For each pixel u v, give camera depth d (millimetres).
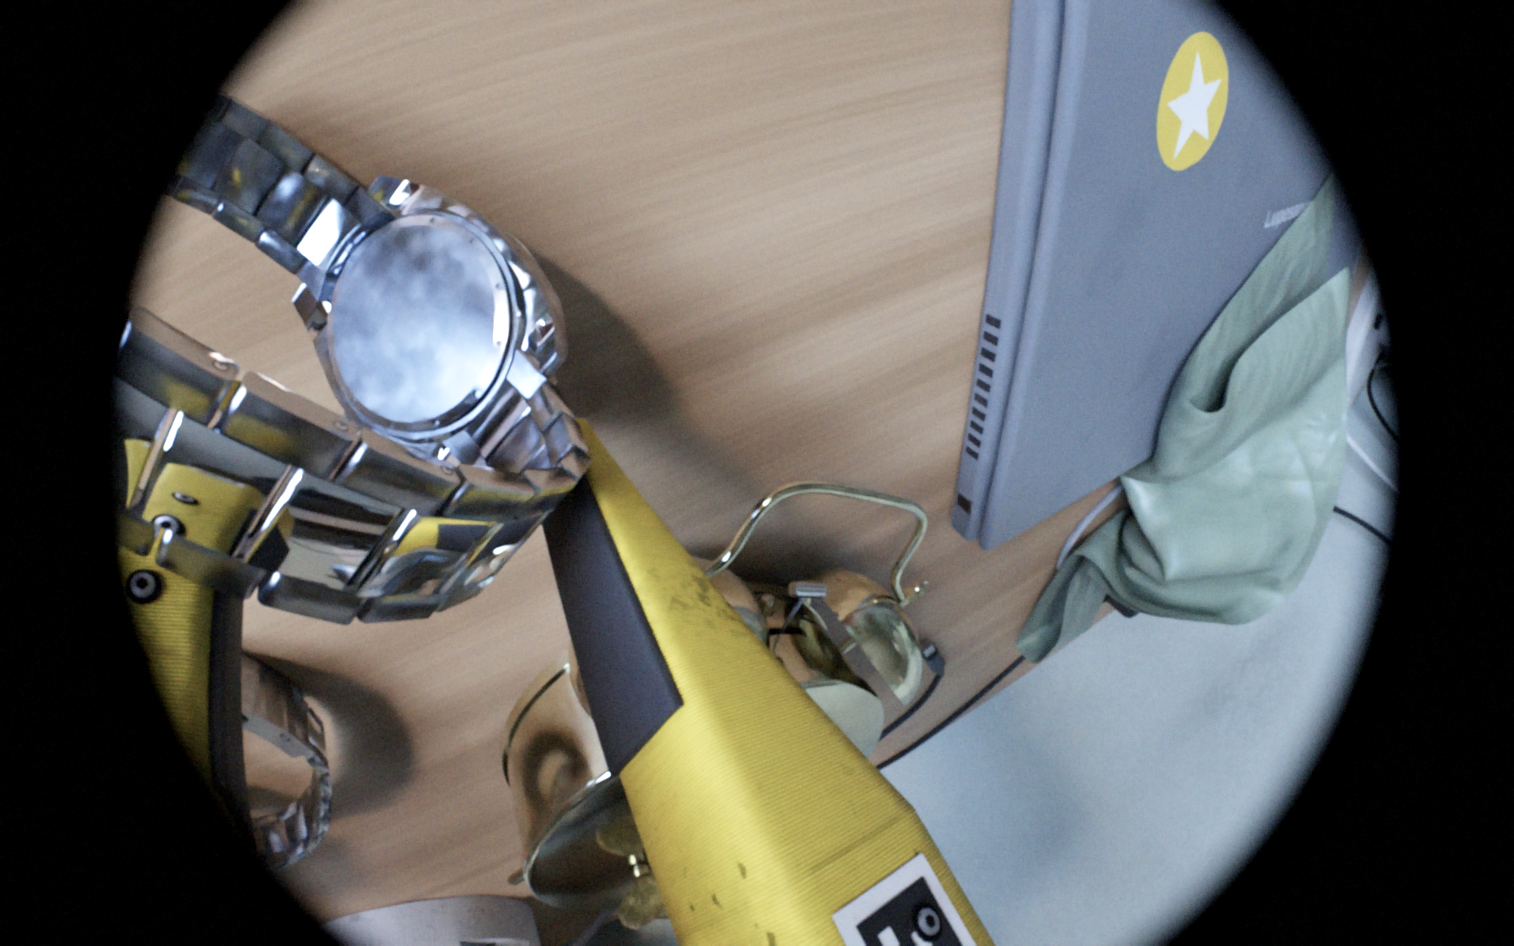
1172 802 351
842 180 134
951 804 385
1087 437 209
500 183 103
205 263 85
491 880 245
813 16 110
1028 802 375
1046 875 337
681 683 58
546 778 147
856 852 50
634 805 62
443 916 228
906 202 145
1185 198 159
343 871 194
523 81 95
